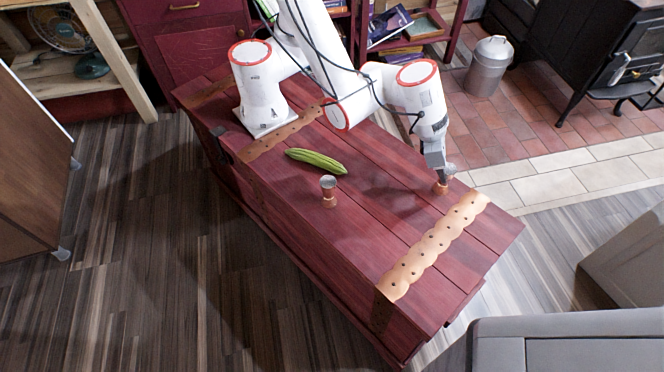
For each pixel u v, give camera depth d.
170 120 1.858
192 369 1.165
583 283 1.309
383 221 0.880
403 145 1.027
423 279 0.791
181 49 1.620
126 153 1.728
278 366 1.165
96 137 1.795
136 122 1.854
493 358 0.555
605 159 1.636
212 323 1.250
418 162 0.989
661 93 1.909
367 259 0.822
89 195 1.585
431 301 0.762
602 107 1.837
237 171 1.208
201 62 1.693
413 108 0.693
